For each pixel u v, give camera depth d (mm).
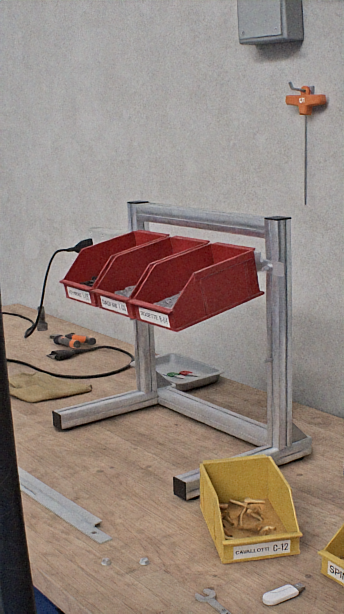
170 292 1324
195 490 1233
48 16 2298
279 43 1578
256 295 1296
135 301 1276
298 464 1347
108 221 2203
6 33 2533
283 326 1284
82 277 1486
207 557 1067
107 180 2174
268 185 1680
